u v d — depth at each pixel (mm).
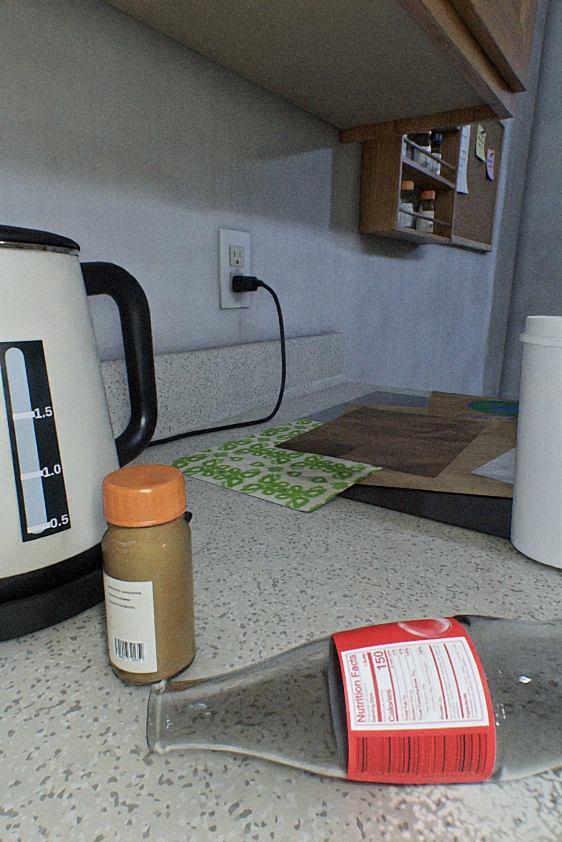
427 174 1199
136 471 265
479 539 424
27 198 542
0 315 283
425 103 874
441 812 204
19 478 296
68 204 579
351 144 1063
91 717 246
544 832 198
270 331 925
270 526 440
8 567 299
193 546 405
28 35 523
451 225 1383
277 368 922
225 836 195
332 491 506
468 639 210
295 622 315
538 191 2349
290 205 920
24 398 294
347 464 582
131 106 628
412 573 372
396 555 396
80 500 324
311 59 712
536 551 384
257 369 874
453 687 196
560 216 2322
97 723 243
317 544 411
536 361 362
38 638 299
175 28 635
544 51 2248
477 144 1682
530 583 362
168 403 716
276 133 860
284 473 553
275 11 592
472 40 659
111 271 395
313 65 730
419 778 198
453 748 192
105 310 637
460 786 214
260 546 406
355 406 871
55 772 219
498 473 560
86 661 282
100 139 600
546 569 381
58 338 308
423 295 1527
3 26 503
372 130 985
